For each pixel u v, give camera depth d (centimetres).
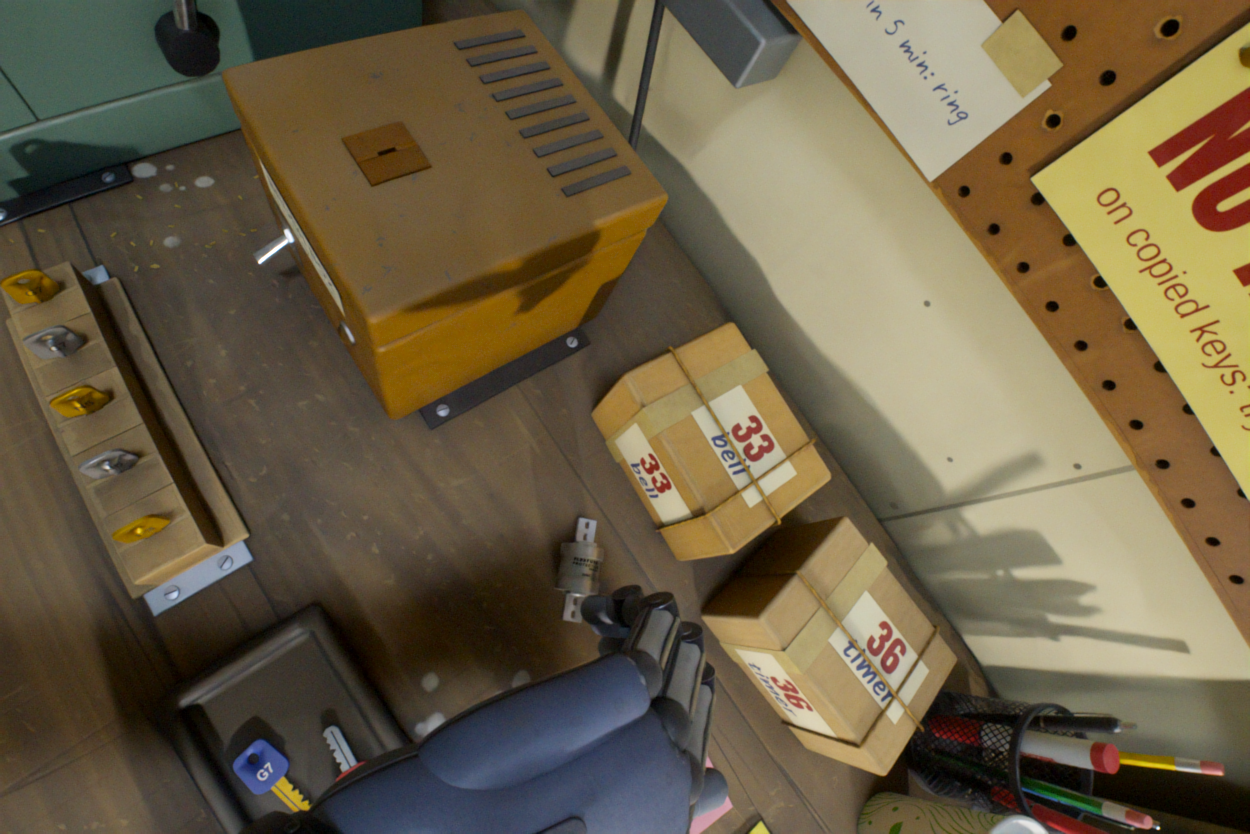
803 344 43.7
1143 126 19.8
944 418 36.6
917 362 36.3
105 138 32.8
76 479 28.2
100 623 26.8
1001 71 23.1
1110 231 22.5
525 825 11.9
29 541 26.9
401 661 31.2
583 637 35.0
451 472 35.9
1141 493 28.3
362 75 26.4
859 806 36.6
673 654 18.4
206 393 32.6
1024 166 24.3
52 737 24.4
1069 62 21.0
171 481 27.6
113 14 27.3
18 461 27.9
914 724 31.5
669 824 14.2
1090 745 29.2
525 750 12.5
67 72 28.1
